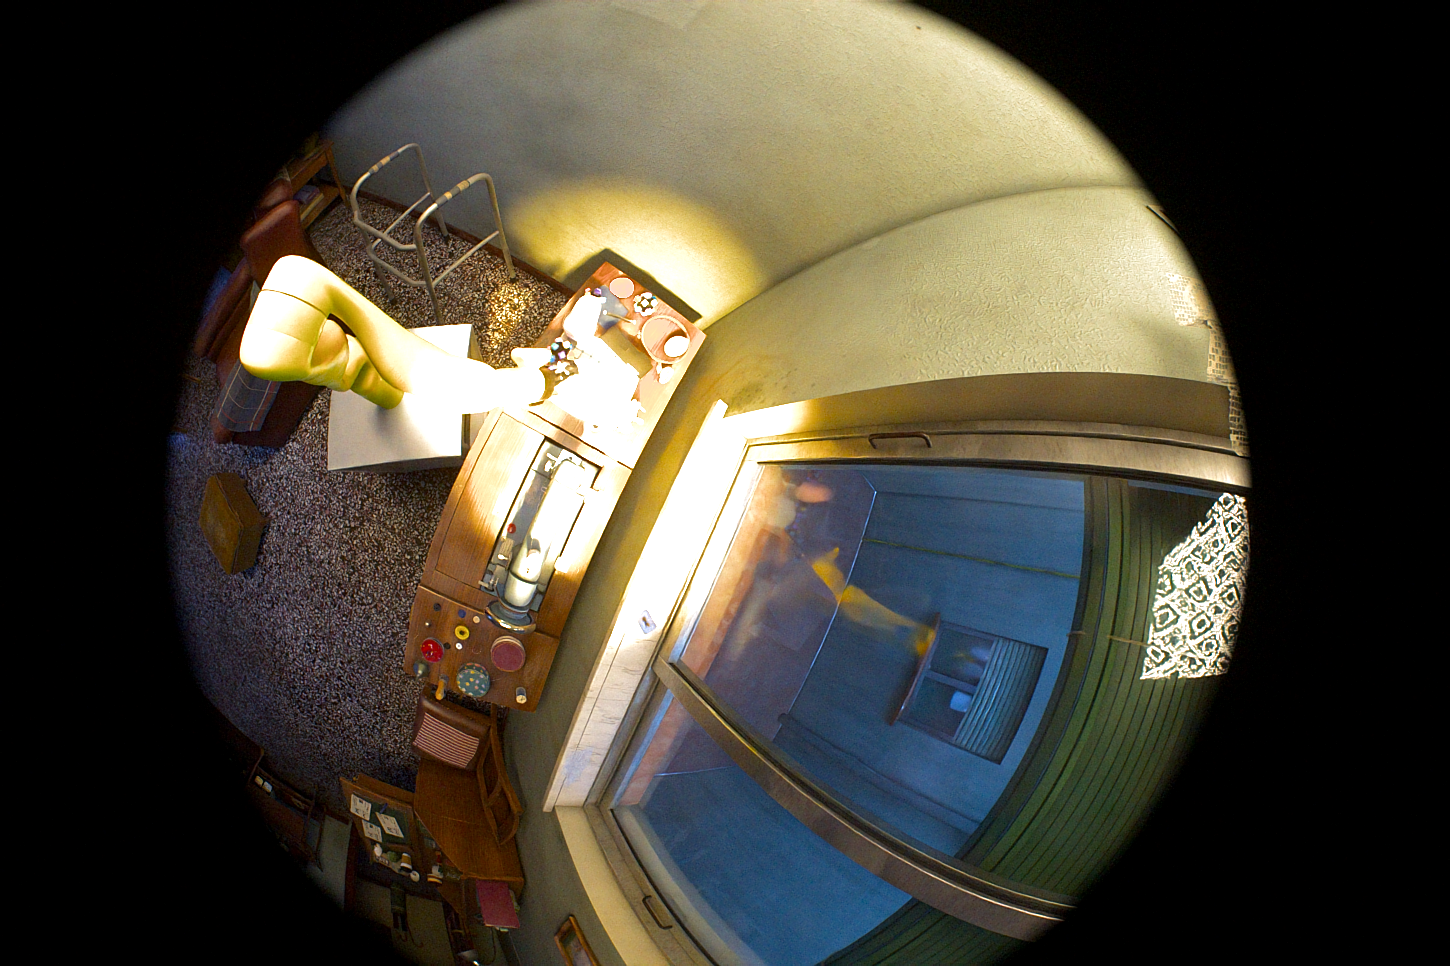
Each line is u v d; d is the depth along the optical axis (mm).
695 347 969
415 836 356
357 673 775
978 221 273
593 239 904
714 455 717
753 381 687
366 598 870
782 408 566
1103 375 112
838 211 529
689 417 893
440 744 736
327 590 710
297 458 562
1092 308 107
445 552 616
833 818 234
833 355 496
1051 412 211
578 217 789
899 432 399
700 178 560
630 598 633
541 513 593
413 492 1032
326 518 718
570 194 671
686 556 701
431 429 588
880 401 410
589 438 817
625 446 879
